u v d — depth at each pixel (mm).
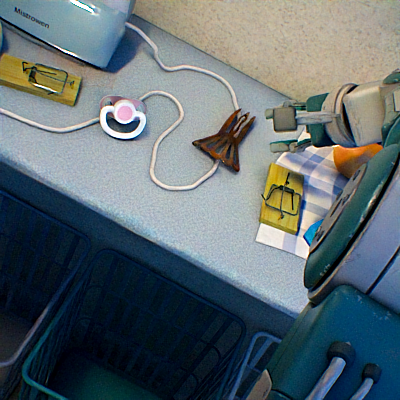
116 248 1431
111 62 958
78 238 1397
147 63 982
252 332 1456
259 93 1026
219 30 1019
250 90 1023
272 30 990
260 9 975
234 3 983
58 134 843
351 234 335
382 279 332
